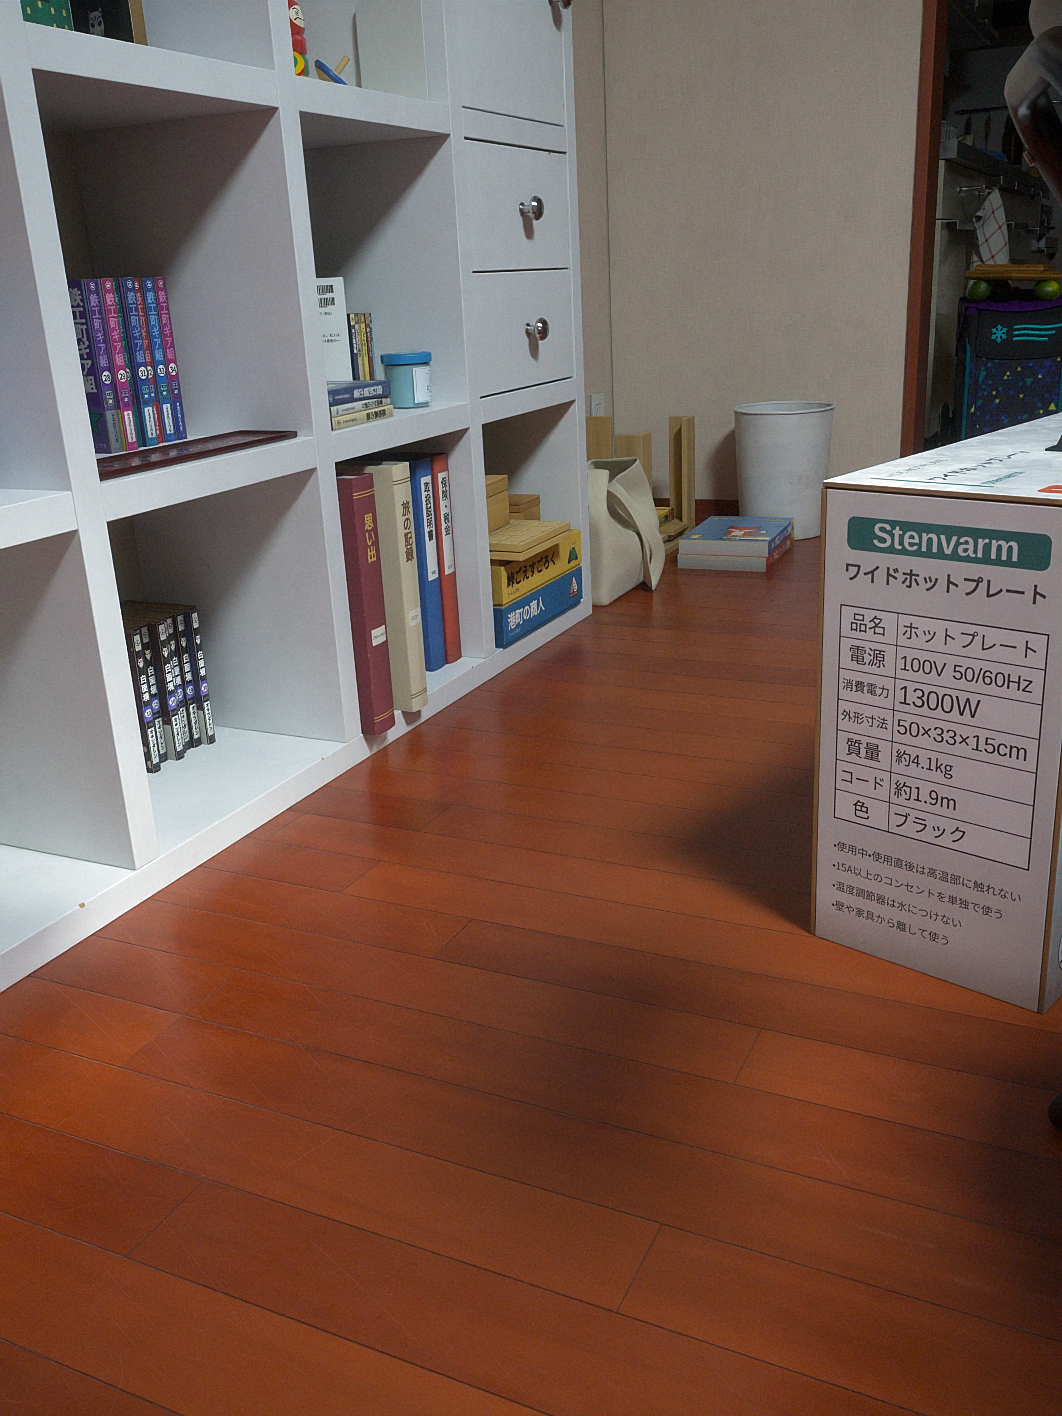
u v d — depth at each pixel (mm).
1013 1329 709
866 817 1058
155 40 1370
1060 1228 780
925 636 976
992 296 3181
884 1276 750
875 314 2712
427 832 1382
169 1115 929
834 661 1037
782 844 1310
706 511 3006
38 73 1068
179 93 1206
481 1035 1006
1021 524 901
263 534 1517
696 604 2263
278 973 1113
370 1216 818
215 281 1434
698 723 1671
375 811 1444
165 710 1515
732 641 2029
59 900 1192
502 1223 806
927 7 2485
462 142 1676
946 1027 986
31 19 1115
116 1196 849
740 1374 689
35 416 1114
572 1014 1028
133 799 1231
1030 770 947
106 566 1169
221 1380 702
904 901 1055
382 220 1730
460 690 1818
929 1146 856
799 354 2807
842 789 1066
